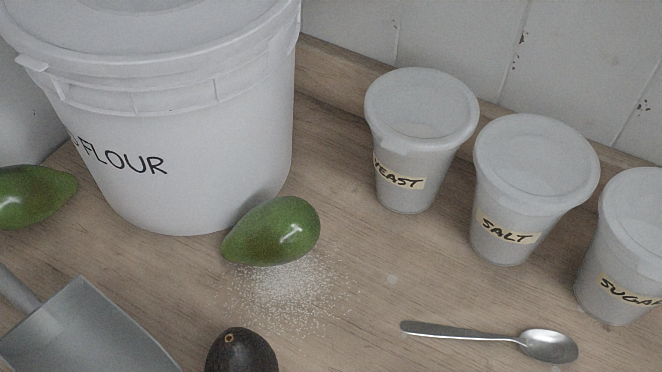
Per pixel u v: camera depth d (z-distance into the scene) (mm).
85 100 511
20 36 475
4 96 702
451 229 702
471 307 637
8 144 736
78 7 509
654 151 651
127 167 584
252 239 615
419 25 693
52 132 792
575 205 730
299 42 779
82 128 556
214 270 658
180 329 612
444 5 657
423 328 617
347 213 713
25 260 660
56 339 599
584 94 646
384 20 714
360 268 664
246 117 570
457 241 691
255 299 636
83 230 687
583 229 707
